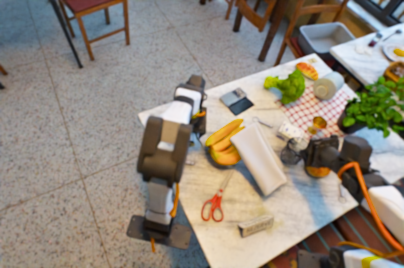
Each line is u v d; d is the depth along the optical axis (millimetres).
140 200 1603
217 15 2665
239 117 1063
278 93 1152
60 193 1582
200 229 820
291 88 1022
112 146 1779
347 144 639
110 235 1483
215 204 859
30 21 2372
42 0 2547
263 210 869
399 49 1348
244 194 893
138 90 2056
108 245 1455
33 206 1529
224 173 928
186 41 2411
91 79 2074
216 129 1023
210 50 2374
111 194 1607
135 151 1775
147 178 517
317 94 1147
